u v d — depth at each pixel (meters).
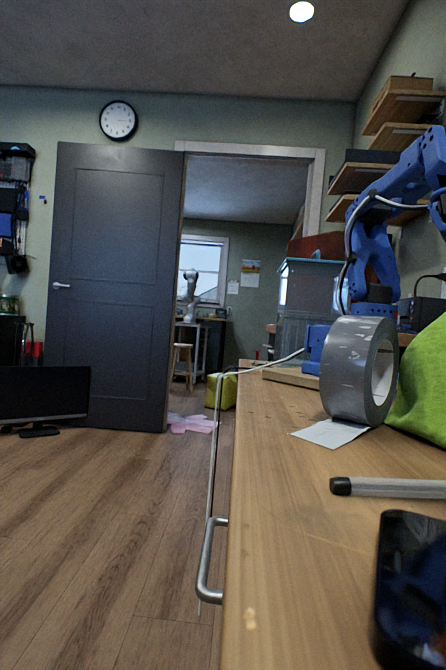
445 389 0.275
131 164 2.570
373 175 1.408
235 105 2.595
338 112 2.555
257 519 0.146
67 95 2.663
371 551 0.131
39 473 1.844
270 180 4.018
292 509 0.157
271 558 0.122
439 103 1.369
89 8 1.946
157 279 2.597
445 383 0.278
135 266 2.595
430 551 0.117
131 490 1.744
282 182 4.046
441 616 0.091
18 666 0.845
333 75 2.299
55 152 2.682
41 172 2.693
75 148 2.568
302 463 0.212
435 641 0.084
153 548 1.319
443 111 1.334
